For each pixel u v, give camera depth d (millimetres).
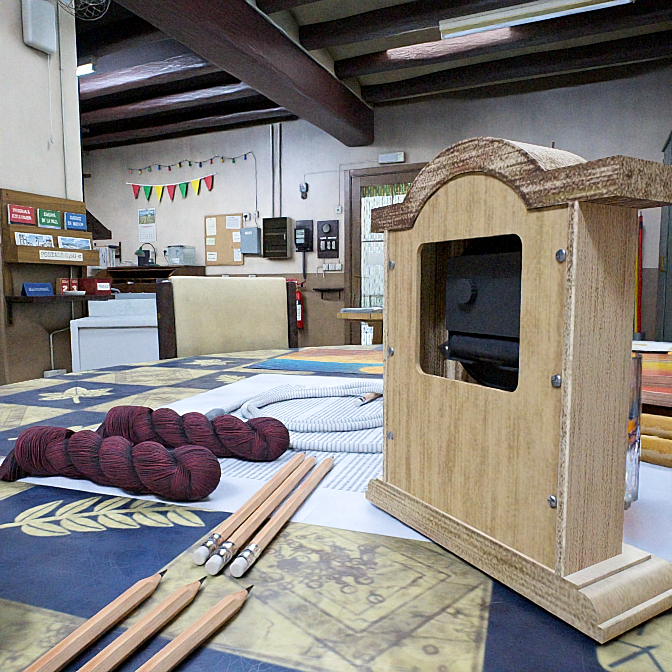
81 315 2450
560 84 5060
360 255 6040
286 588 251
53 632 220
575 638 215
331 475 401
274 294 1259
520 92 5210
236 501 353
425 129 5619
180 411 610
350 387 696
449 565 272
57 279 2275
